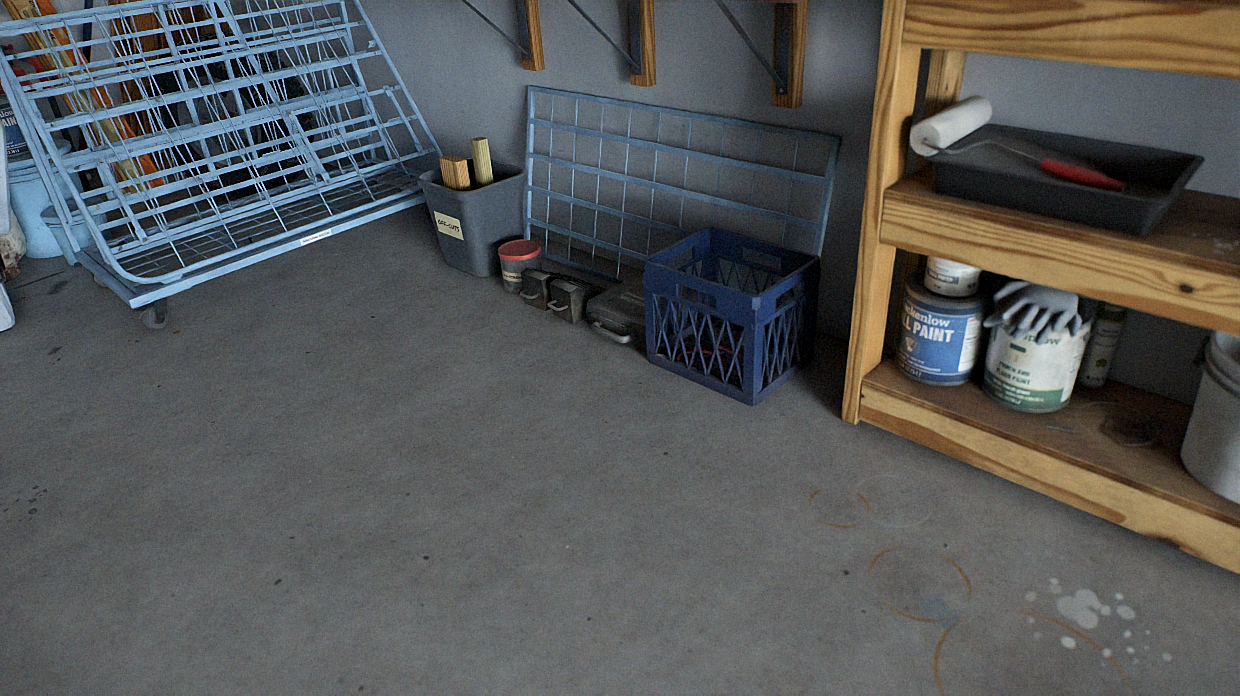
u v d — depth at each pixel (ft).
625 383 6.223
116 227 10.157
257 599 4.491
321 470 5.494
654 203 7.478
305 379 6.565
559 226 8.643
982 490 4.915
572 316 7.070
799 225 6.191
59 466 5.705
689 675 3.900
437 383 6.389
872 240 4.860
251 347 7.104
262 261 8.831
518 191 7.914
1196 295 3.732
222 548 4.870
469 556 4.698
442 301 7.672
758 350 5.624
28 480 5.579
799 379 6.123
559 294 7.084
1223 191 4.301
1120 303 3.995
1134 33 3.471
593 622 4.221
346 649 4.155
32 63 9.501
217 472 5.541
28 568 4.800
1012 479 4.867
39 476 5.613
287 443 5.795
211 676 4.045
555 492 5.152
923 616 4.115
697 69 6.480
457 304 7.596
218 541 4.927
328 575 4.626
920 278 5.253
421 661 4.064
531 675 3.954
